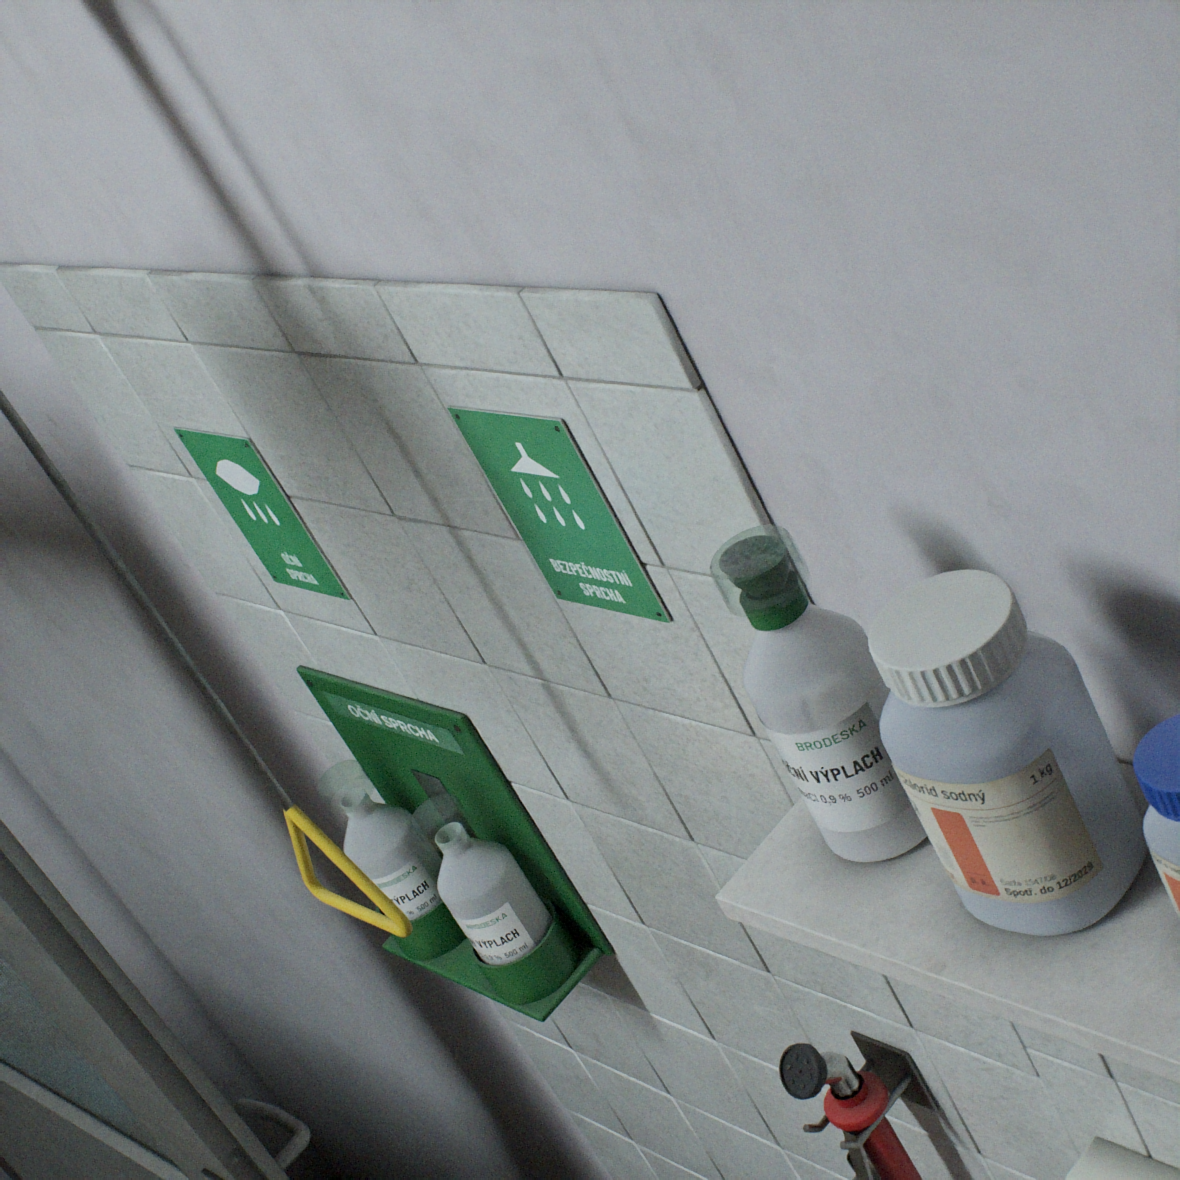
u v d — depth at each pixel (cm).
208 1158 209.7
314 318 148.0
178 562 204.7
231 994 322.5
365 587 175.1
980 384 105.5
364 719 194.3
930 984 112.5
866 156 99.8
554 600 153.0
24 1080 260.8
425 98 121.5
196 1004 342.5
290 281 147.0
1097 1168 149.9
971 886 110.2
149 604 142.0
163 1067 201.9
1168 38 83.5
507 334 131.7
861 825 117.9
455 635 169.3
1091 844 106.9
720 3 99.5
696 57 103.2
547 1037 225.8
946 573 107.1
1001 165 94.3
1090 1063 145.5
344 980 270.8
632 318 121.0
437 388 142.8
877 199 101.4
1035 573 113.1
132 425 185.8
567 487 139.1
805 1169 199.2
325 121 130.7
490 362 135.5
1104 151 89.7
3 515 233.0
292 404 160.3
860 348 110.1
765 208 107.5
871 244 103.9
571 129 114.1
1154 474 101.4
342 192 135.2
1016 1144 162.9
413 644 176.5
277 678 205.7
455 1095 272.4
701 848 165.1
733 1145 208.6
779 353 115.2
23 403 203.6
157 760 259.4
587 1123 237.7
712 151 107.3
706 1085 201.9
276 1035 320.7
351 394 152.3
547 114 114.6
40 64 151.8
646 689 152.5
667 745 156.5
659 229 114.9
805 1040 177.5
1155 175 88.7
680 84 105.4
